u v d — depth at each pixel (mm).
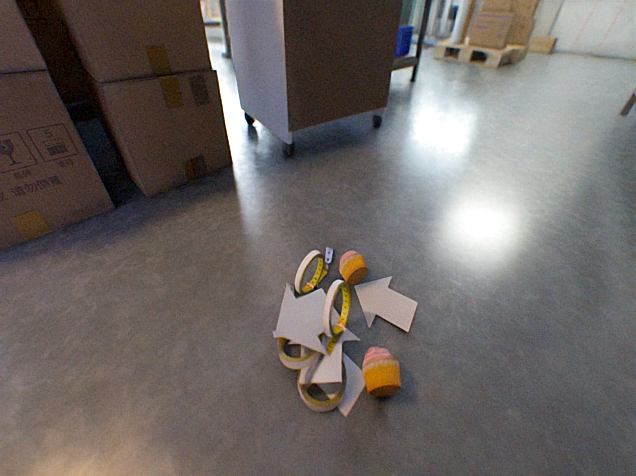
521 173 999
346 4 846
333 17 837
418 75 2385
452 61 3155
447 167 1008
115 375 409
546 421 390
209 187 824
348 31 896
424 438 367
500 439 371
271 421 374
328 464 342
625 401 415
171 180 797
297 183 867
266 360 437
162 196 776
